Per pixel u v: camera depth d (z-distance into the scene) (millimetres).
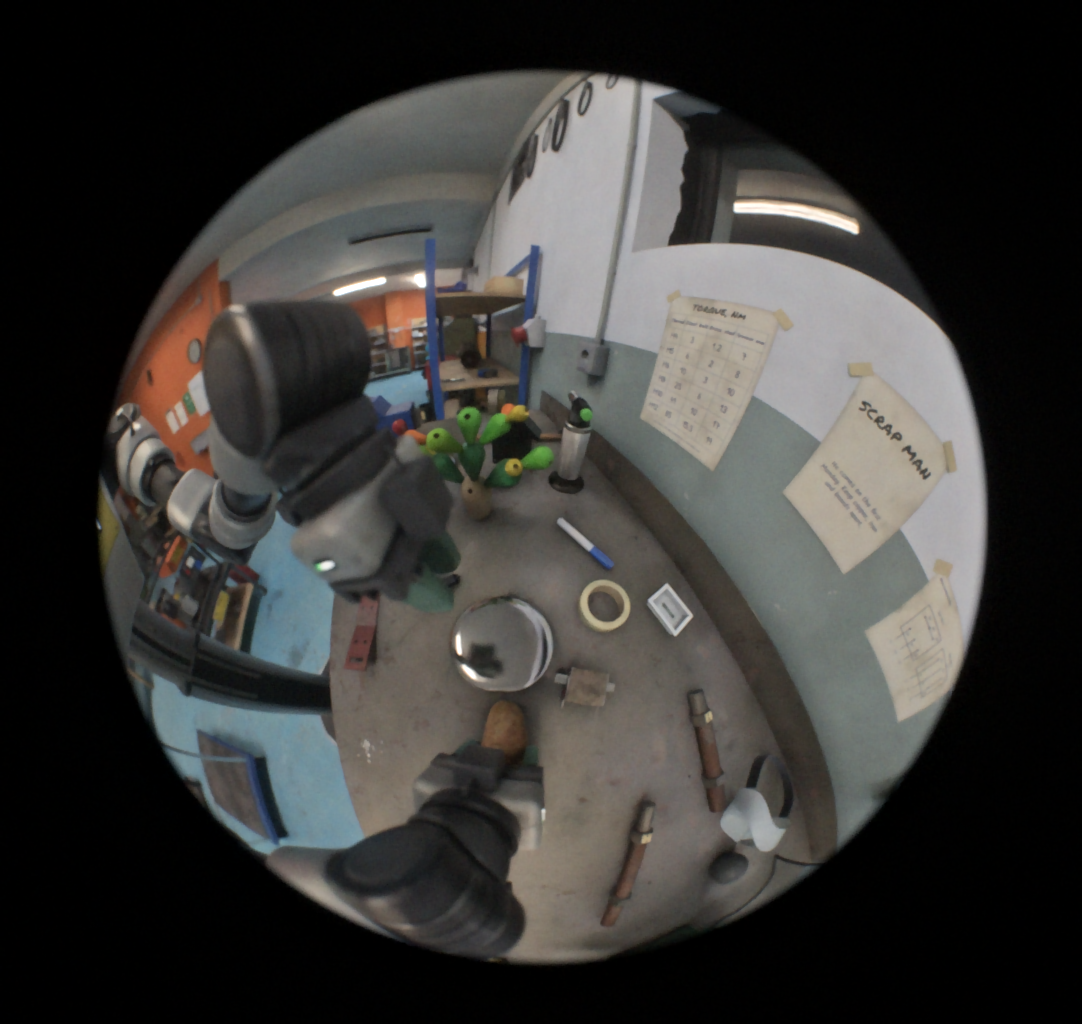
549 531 410
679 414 327
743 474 242
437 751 148
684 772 129
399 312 4087
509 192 416
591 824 92
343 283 1620
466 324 1957
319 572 70
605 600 324
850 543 94
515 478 326
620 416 482
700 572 322
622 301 329
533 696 218
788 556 184
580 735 184
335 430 62
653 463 426
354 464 68
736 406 221
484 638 246
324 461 59
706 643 269
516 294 608
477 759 91
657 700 213
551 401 733
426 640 248
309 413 52
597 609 312
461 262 2398
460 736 168
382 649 223
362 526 71
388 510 90
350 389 71
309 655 658
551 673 242
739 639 239
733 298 142
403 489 84
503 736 148
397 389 4077
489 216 820
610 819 95
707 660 248
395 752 131
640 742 172
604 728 190
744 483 244
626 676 241
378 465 80
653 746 166
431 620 270
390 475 95
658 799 107
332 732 341
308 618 797
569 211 269
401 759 127
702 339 224
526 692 221
